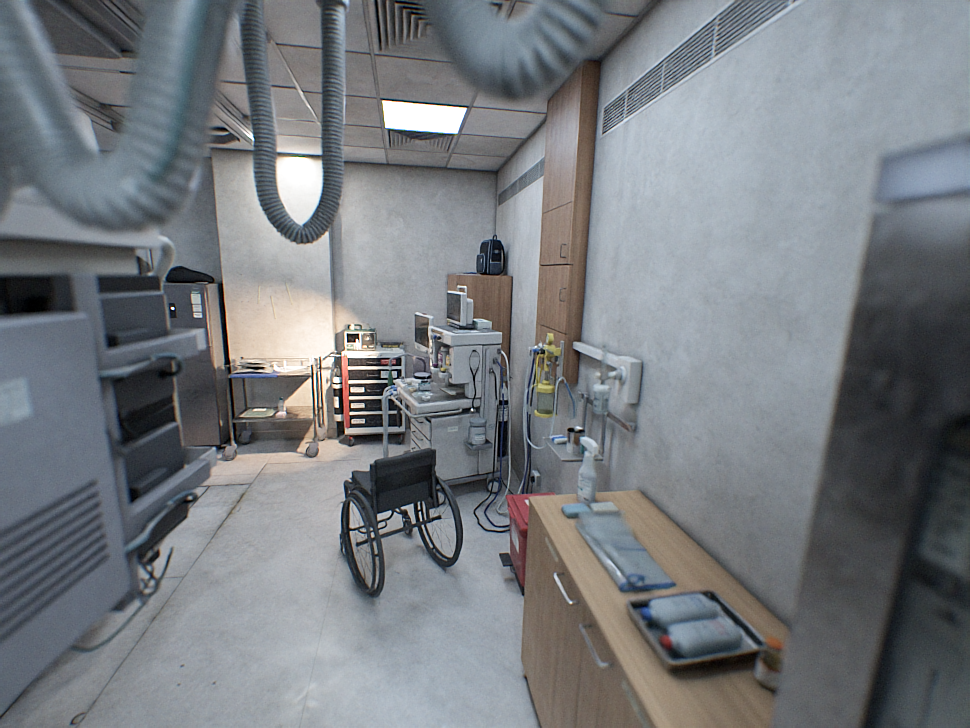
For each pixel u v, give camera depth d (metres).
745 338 1.336
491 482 3.710
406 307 4.919
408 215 4.726
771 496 1.247
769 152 1.243
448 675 2.033
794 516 1.174
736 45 1.357
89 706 1.847
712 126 1.469
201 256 4.654
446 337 3.358
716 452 1.465
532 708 1.888
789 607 1.192
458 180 4.739
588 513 1.712
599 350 2.275
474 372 3.414
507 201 4.331
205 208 4.570
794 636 0.593
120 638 2.188
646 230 1.873
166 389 1.225
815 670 0.563
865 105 0.984
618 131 2.107
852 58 1.012
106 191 0.408
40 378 0.717
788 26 1.178
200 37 0.402
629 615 1.206
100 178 0.407
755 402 1.300
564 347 2.565
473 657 2.132
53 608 0.748
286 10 1.912
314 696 1.916
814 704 0.564
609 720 1.139
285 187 4.297
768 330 1.252
